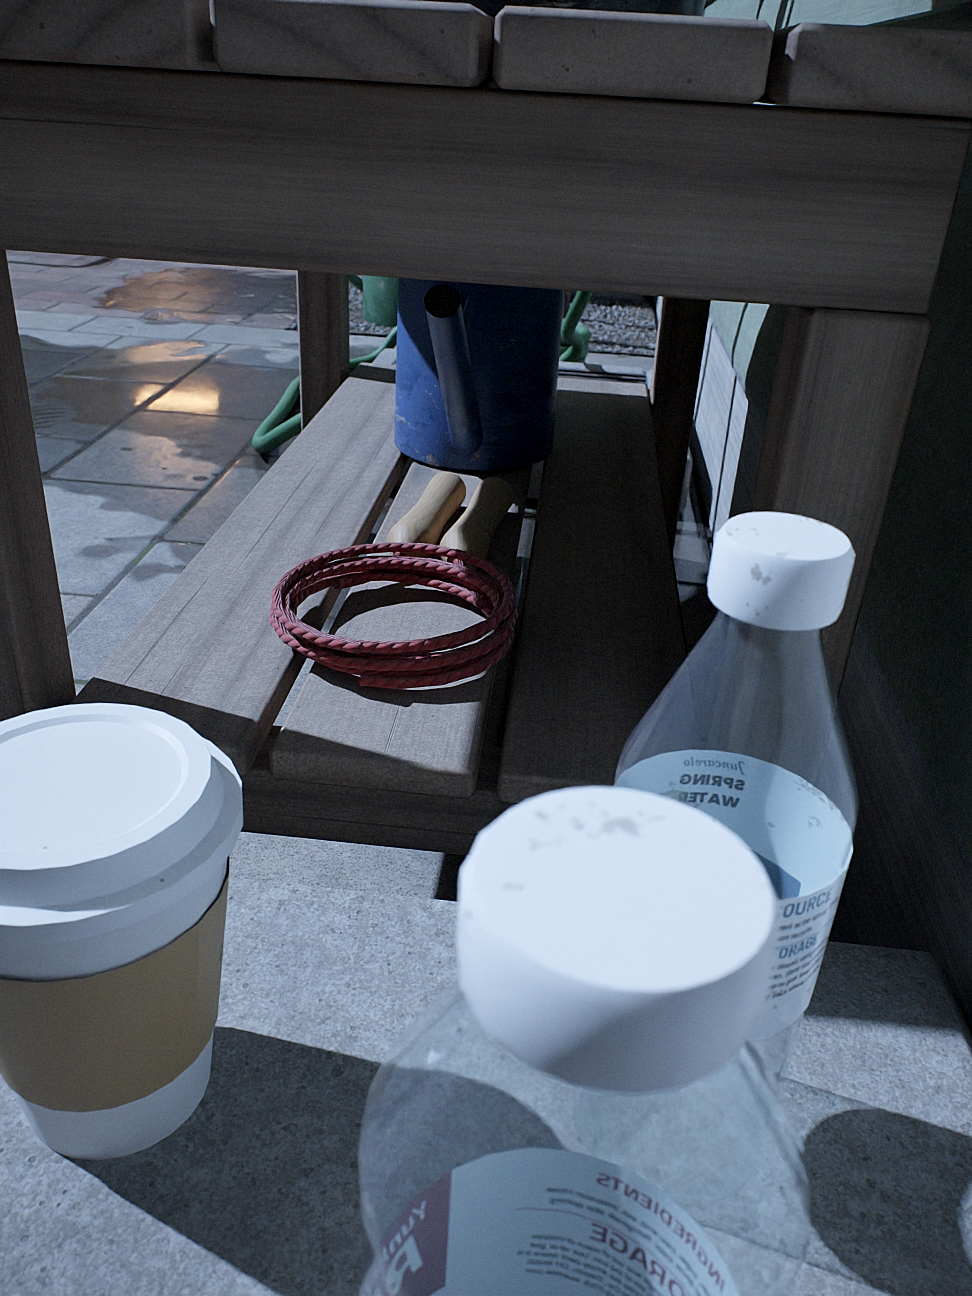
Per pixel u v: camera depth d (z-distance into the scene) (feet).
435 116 1.158
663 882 0.467
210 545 2.197
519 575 3.628
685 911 0.451
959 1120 1.139
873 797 1.836
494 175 1.180
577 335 5.291
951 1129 1.129
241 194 1.216
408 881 2.229
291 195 1.211
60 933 0.832
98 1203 1.006
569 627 1.954
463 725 1.641
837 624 1.394
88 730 1.010
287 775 1.569
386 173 1.190
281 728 1.623
